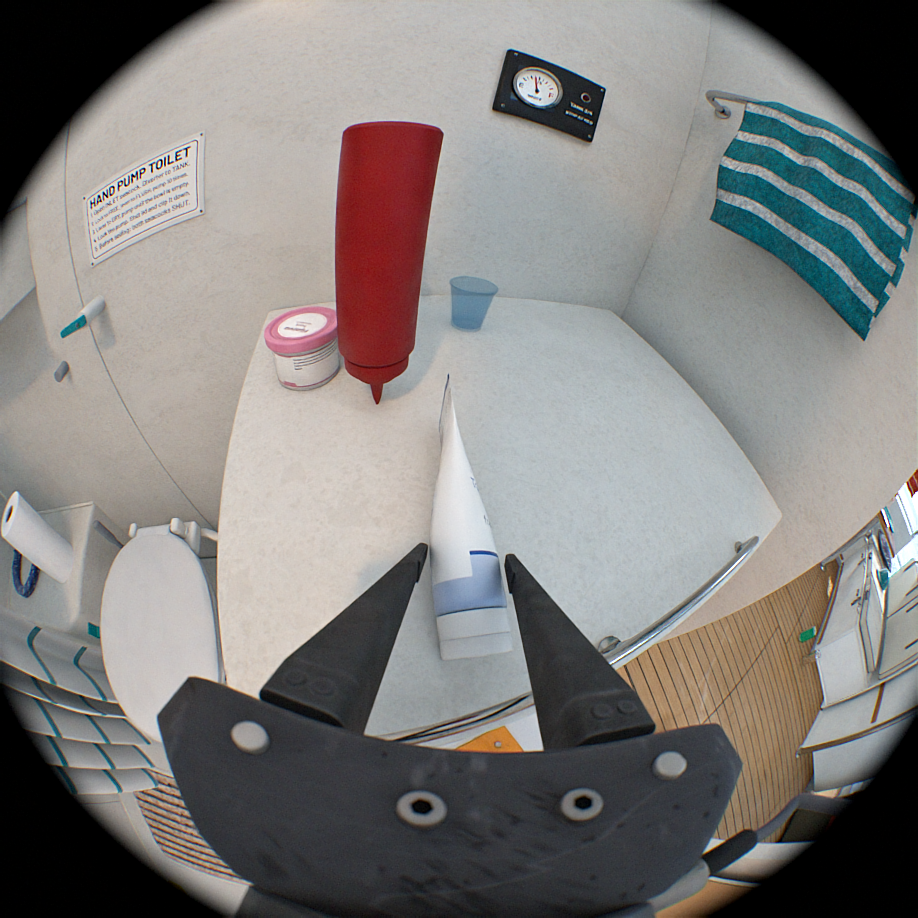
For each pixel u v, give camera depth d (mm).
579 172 304
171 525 427
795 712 526
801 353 231
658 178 311
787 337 247
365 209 121
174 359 319
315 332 229
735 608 362
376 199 117
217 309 305
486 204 329
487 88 184
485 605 136
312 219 276
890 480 105
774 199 142
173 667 269
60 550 230
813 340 206
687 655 843
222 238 238
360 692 52
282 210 250
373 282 154
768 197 147
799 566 252
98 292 163
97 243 113
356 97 162
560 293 478
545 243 396
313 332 229
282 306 350
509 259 407
